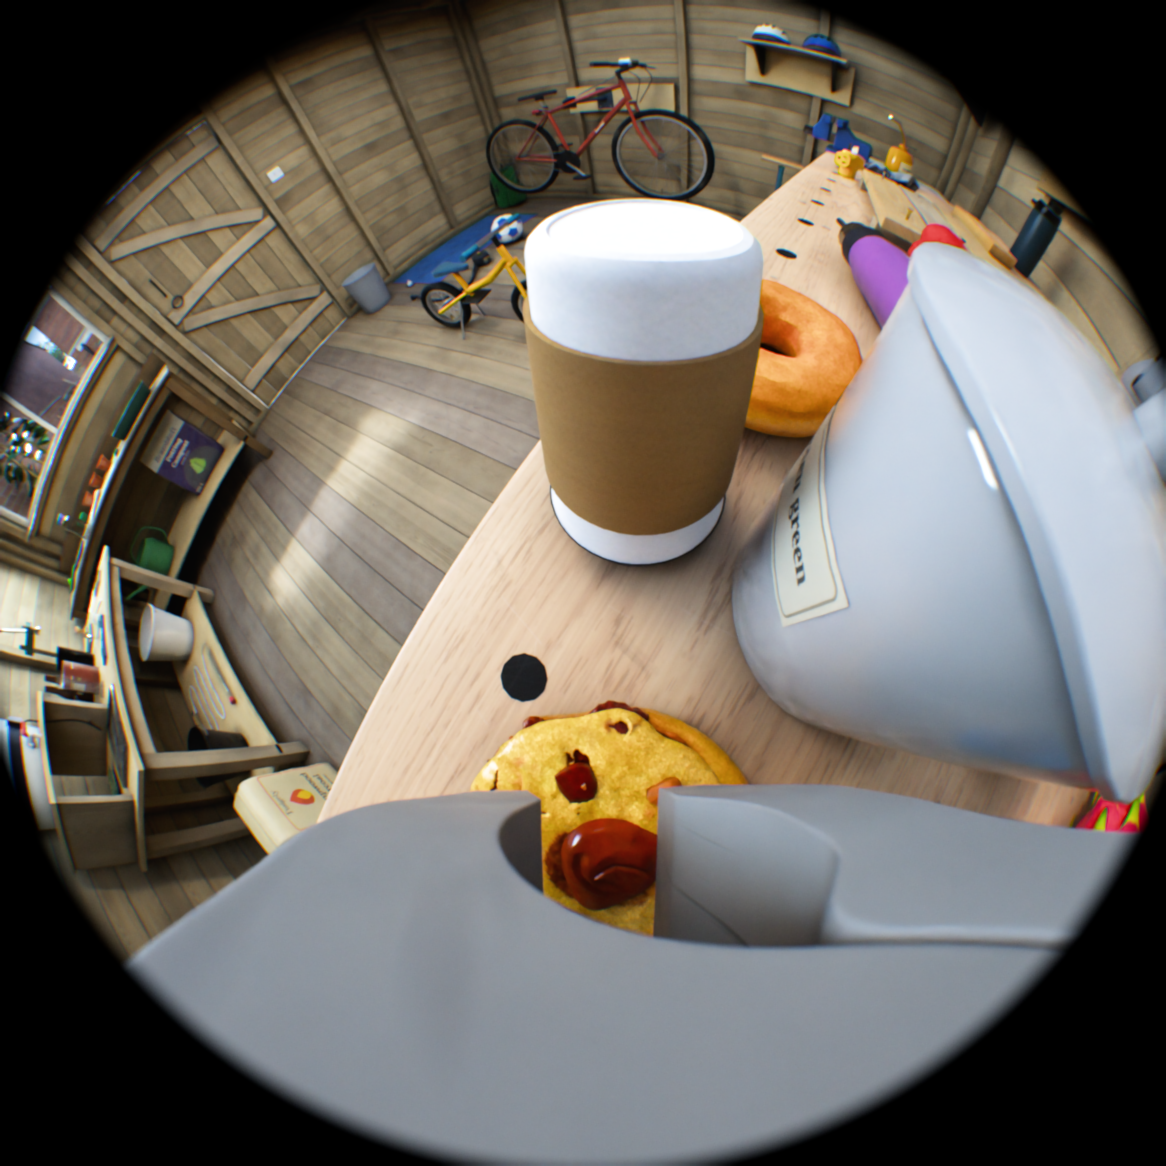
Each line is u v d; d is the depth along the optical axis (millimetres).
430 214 1706
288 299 1324
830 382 112
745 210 1512
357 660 1099
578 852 86
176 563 1172
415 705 134
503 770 104
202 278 739
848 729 73
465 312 1364
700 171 1365
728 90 673
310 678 1106
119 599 622
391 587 1154
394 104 730
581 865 85
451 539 1169
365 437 1378
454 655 138
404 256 1824
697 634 128
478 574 146
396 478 1279
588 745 103
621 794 95
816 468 63
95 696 425
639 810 93
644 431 66
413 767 127
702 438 69
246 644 1196
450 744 128
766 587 91
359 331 1695
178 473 1077
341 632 1137
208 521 1495
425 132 1081
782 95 560
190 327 858
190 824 583
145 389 662
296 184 795
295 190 823
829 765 107
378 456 1329
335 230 1256
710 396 59
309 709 1073
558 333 54
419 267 1827
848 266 182
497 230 922
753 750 114
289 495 1375
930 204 195
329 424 1460
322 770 933
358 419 1424
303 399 1589
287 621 1188
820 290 173
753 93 629
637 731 103
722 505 126
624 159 1476
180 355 886
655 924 68
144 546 986
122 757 330
